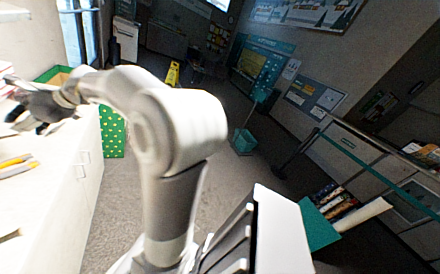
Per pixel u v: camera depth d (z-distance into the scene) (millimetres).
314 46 3787
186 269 453
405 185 2186
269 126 4255
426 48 2652
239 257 208
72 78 350
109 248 1004
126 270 404
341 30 3284
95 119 947
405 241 2162
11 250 334
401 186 2218
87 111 775
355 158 1661
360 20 3017
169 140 133
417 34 2384
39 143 549
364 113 3500
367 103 3205
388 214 2318
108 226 1095
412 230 2114
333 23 3428
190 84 4597
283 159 2973
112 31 3852
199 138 154
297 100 4095
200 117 156
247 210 256
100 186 1292
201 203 1527
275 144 3410
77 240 752
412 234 2112
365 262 1715
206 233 1313
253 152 2746
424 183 2048
